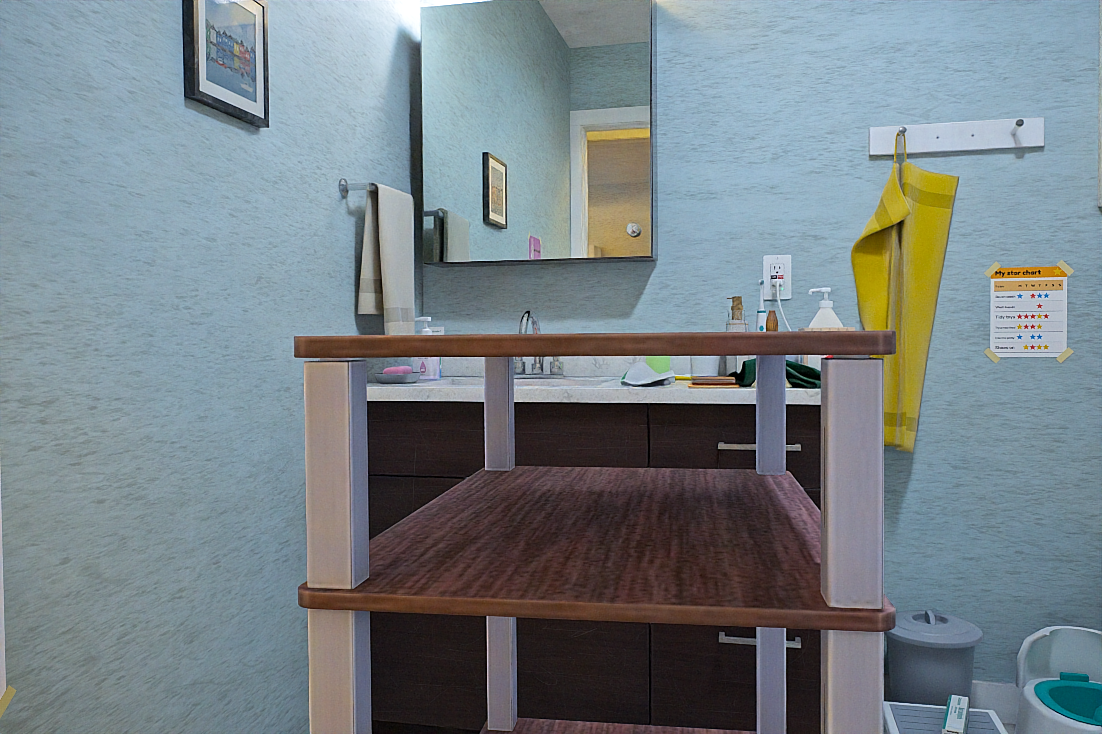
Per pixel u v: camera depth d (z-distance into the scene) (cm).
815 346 54.5
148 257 139.4
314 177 191.2
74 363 124.3
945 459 220.6
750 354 55.1
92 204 127.8
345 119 205.5
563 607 57.4
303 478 186.3
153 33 140.6
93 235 127.9
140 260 137.6
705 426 180.4
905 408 209.6
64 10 122.7
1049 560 215.6
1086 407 212.8
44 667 119.0
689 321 234.6
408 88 242.2
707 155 232.3
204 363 153.3
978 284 217.7
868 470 55.1
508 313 246.3
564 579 62.6
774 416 109.3
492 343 57.6
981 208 217.0
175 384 145.7
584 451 186.5
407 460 196.0
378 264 210.1
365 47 215.9
